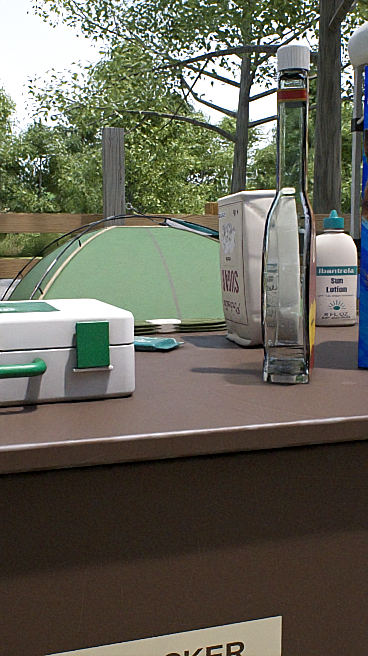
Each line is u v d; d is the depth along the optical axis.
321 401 0.575
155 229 3.087
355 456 0.542
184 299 2.650
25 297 3.122
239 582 0.526
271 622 0.538
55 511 0.480
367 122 0.694
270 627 0.538
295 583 0.540
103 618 0.499
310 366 0.664
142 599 0.506
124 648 0.505
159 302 2.615
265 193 0.846
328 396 0.593
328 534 0.544
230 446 0.497
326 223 1.078
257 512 0.524
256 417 0.523
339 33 9.662
